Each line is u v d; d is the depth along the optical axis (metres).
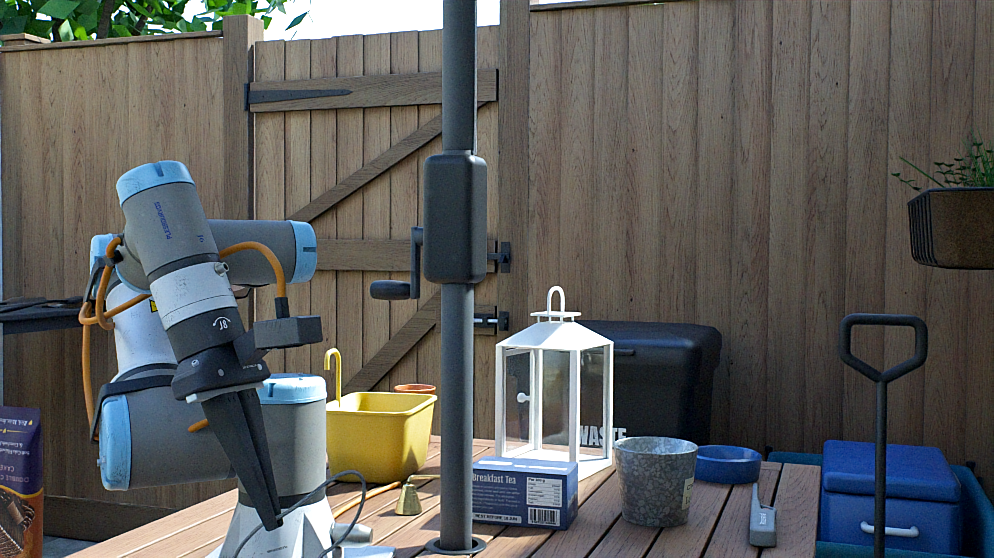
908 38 2.564
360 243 3.119
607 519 1.248
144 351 0.979
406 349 3.077
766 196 2.701
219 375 0.780
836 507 2.125
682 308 2.785
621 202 2.838
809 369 2.667
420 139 3.040
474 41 1.112
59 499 3.562
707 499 1.351
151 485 0.924
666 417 2.247
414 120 3.070
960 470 2.432
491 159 2.988
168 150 3.368
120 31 9.555
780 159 2.679
